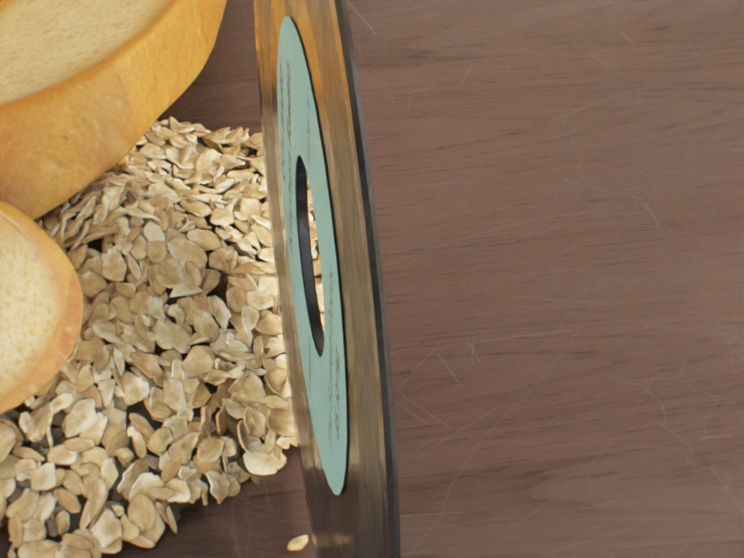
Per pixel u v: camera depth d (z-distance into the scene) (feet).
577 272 1.746
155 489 1.546
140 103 1.702
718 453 1.619
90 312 1.579
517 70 1.917
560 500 1.586
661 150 1.848
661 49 1.940
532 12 1.973
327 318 1.265
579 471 1.605
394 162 1.833
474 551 1.552
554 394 1.656
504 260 1.755
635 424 1.637
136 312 1.587
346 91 1.069
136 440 1.550
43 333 1.501
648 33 1.955
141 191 1.649
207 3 1.805
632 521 1.573
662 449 1.620
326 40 1.130
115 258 1.603
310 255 1.395
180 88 1.759
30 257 1.516
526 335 1.698
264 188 1.740
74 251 1.618
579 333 1.700
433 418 1.638
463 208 1.796
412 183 1.815
